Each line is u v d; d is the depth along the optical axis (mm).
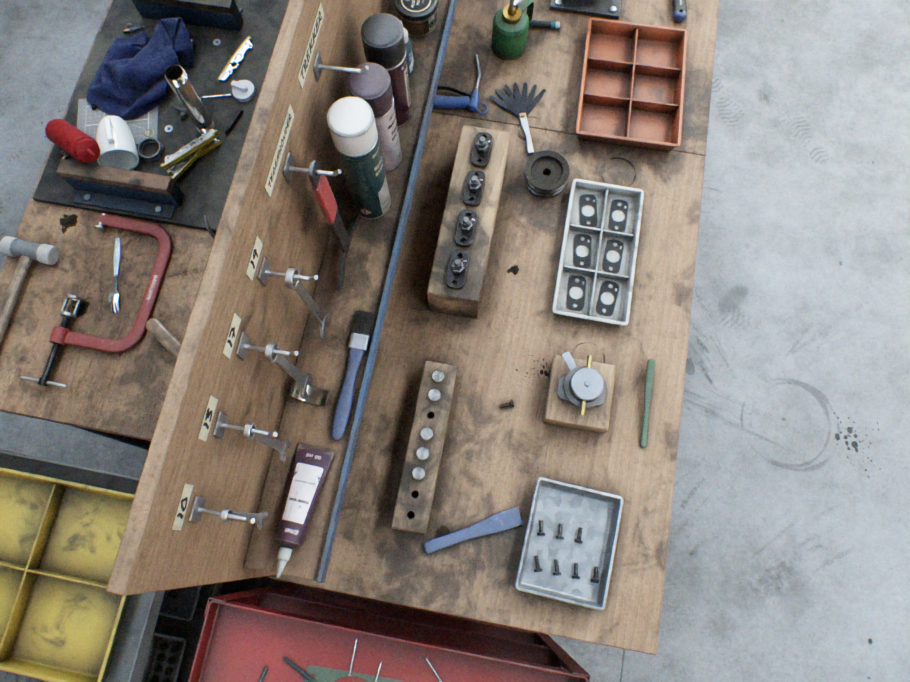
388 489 1310
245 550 1034
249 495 1007
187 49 1572
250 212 823
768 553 2110
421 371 1374
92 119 1562
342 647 1311
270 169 861
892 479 2170
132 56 1579
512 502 1301
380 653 1307
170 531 756
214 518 882
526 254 1444
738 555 2109
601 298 1413
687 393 2253
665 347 1385
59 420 1381
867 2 2692
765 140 2518
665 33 1566
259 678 1296
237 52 1603
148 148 1542
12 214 2452
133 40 1616
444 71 1573
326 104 1042
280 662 1304
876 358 2283
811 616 2058
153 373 1407
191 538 818
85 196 1497
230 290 805
